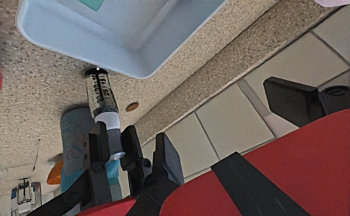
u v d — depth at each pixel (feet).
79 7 0.400
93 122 0.749
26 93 0.577
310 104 0.270
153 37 0.537
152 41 0.539
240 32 0.777
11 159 0.952
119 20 0.473
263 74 0.720
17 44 0.423
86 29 0.436
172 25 0.489
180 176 0.342
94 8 0.378
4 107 0.589
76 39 0.386
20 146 0.867
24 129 0.753
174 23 0.485
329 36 0.585
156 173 0.284
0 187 1.283
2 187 1.301
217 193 0.168
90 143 0.414
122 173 1.291
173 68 0.817
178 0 0.478
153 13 0.498
